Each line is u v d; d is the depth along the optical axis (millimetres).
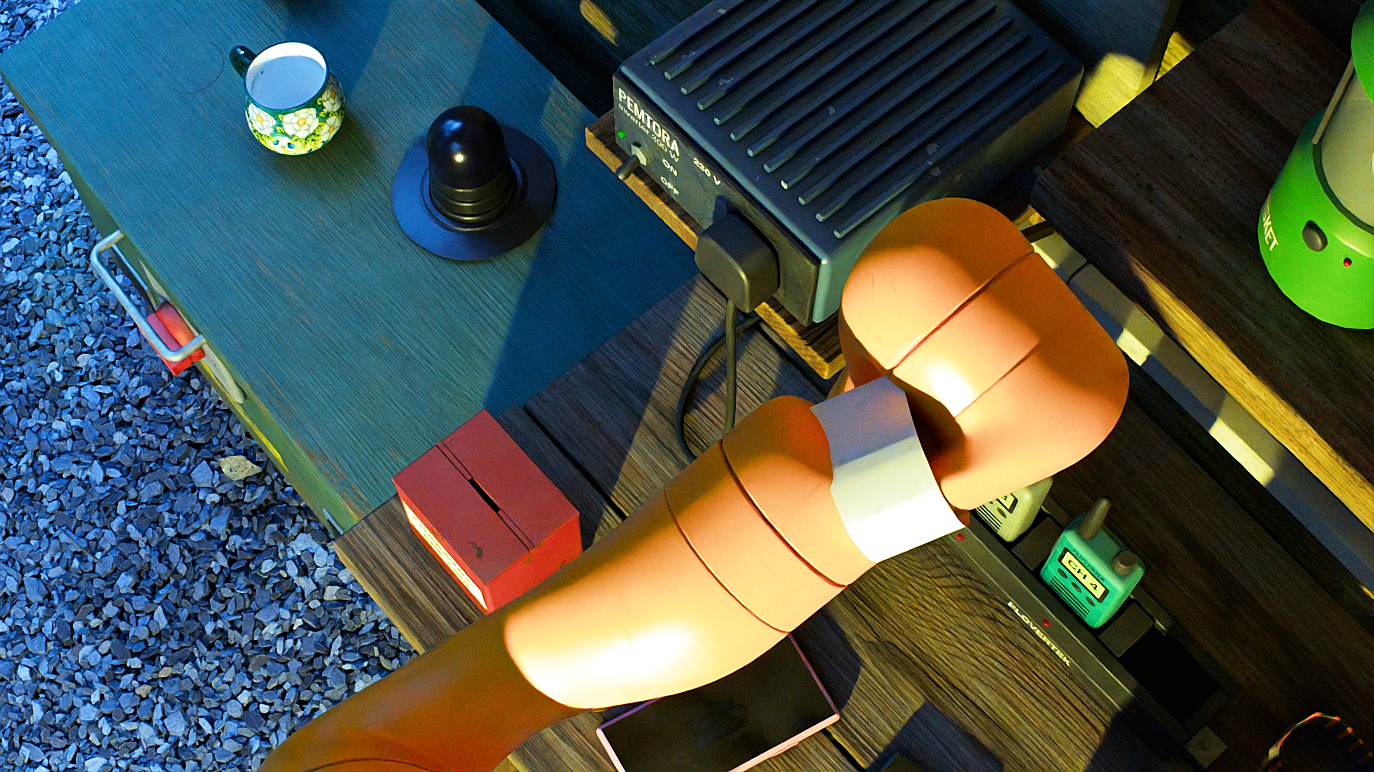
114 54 1672
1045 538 1189
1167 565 1233
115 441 2161
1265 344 795
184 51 1673
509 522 1143
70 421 2176
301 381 1514
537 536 1139
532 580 1181
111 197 1597
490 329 1538
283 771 662
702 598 604
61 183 2330
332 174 1608
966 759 1171
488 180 1531
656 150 1002
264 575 2090
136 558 2094
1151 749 1168
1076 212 827
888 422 597
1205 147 843
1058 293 591
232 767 1979
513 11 1878
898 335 590
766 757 1165
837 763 1170
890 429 594
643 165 1033
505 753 696
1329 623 1213
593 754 1171
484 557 1133
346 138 1626
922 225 589
